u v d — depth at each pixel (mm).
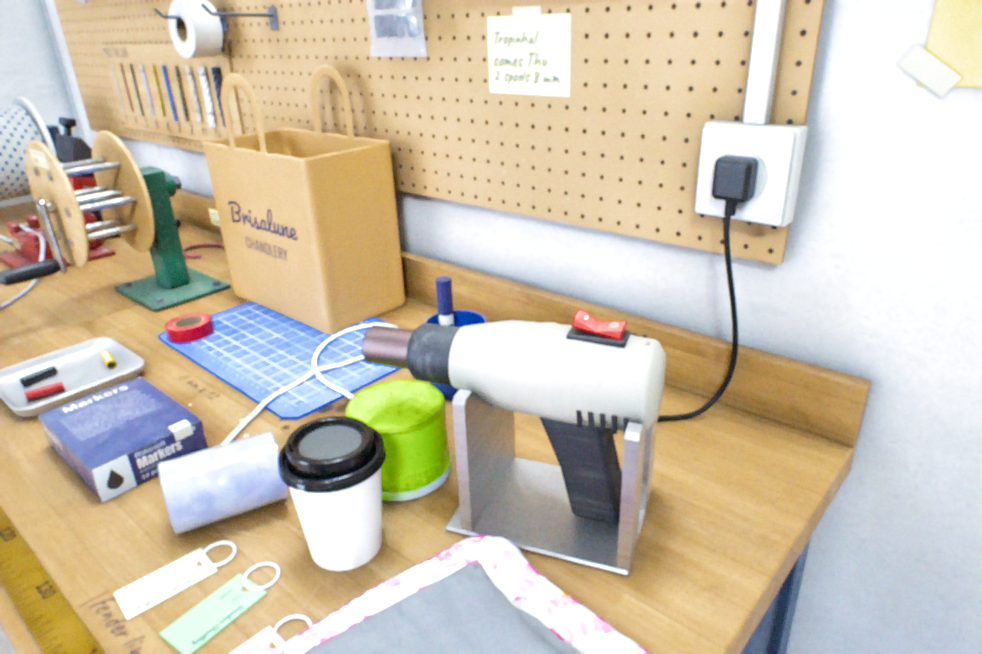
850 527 730
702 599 501
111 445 646
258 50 1128
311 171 851
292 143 1101
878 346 646
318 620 497
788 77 599
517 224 902
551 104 776
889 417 662
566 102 762
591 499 558
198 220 1483
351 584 527
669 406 747
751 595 503
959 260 577
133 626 498
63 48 1741
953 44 529
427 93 902
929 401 633
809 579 788
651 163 717
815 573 780
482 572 465
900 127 573
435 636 427
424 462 609
